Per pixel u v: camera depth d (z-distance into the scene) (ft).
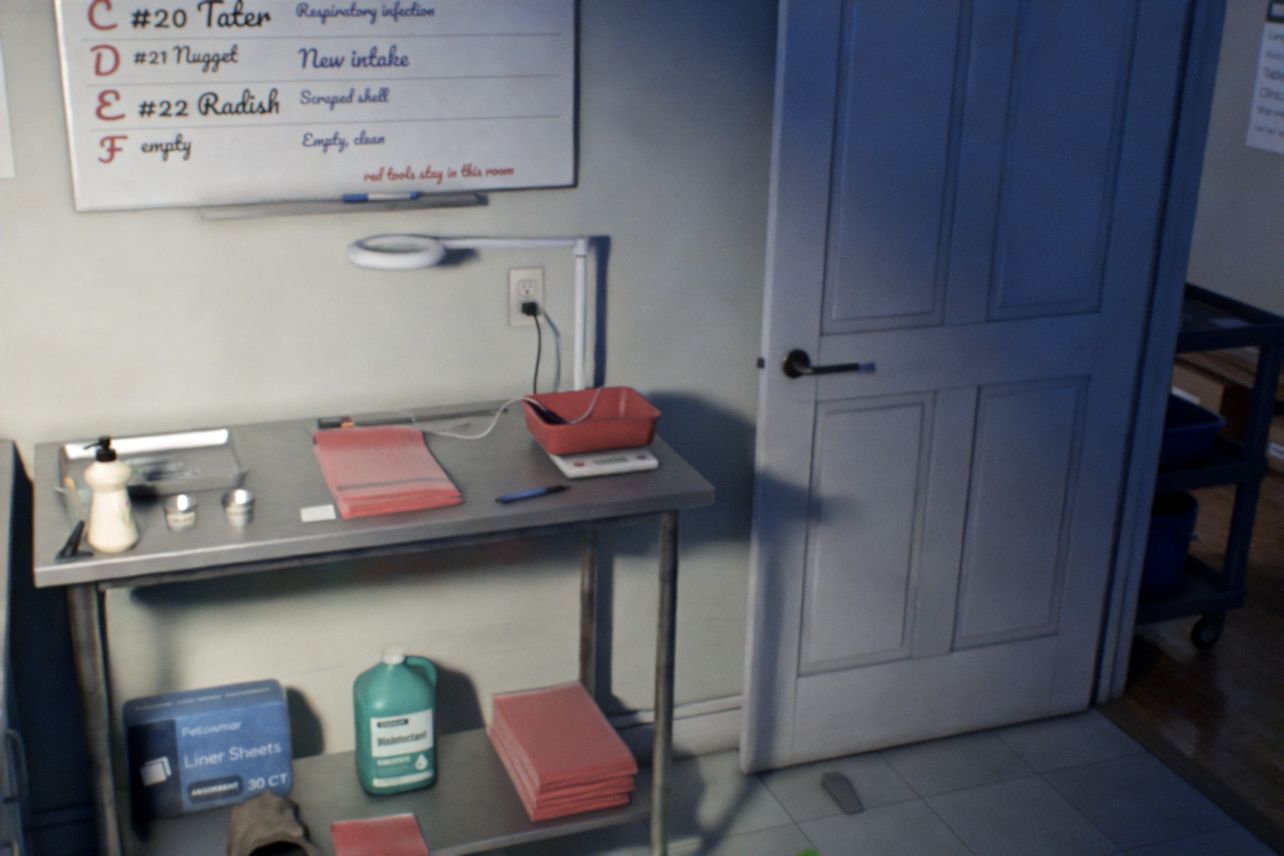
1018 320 10.707
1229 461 12.902
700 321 10.365
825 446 10.504
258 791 9.465
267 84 8.850
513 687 10.796
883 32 9.638
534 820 9.370
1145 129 10.550
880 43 9.656
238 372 9.382
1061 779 11.277
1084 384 11.126
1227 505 16.380
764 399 10.217
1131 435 11.573
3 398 8.951
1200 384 17.194
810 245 9.941
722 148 10.008
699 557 10.980
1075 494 11.424
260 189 9.030
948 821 10.739
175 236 8.989
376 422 9.451
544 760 9.471
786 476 10.458
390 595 10.231
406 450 8.858
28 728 9.659
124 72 8.563
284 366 9.470
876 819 10.742
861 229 10.045
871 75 9.707
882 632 11.202
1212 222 18.161
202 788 9.322
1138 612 12.643
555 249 9.836
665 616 8.937
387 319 9.600
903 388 10.557
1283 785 11.268
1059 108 10.267
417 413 9.676
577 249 9.498
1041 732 11.897
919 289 10.350
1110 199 10.675
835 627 11.038
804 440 10.414
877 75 9.721
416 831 9.185
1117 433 11.345
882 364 10.434
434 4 9.030
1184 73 10.655
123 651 9.711
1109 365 11.111
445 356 9.814
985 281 10.504
